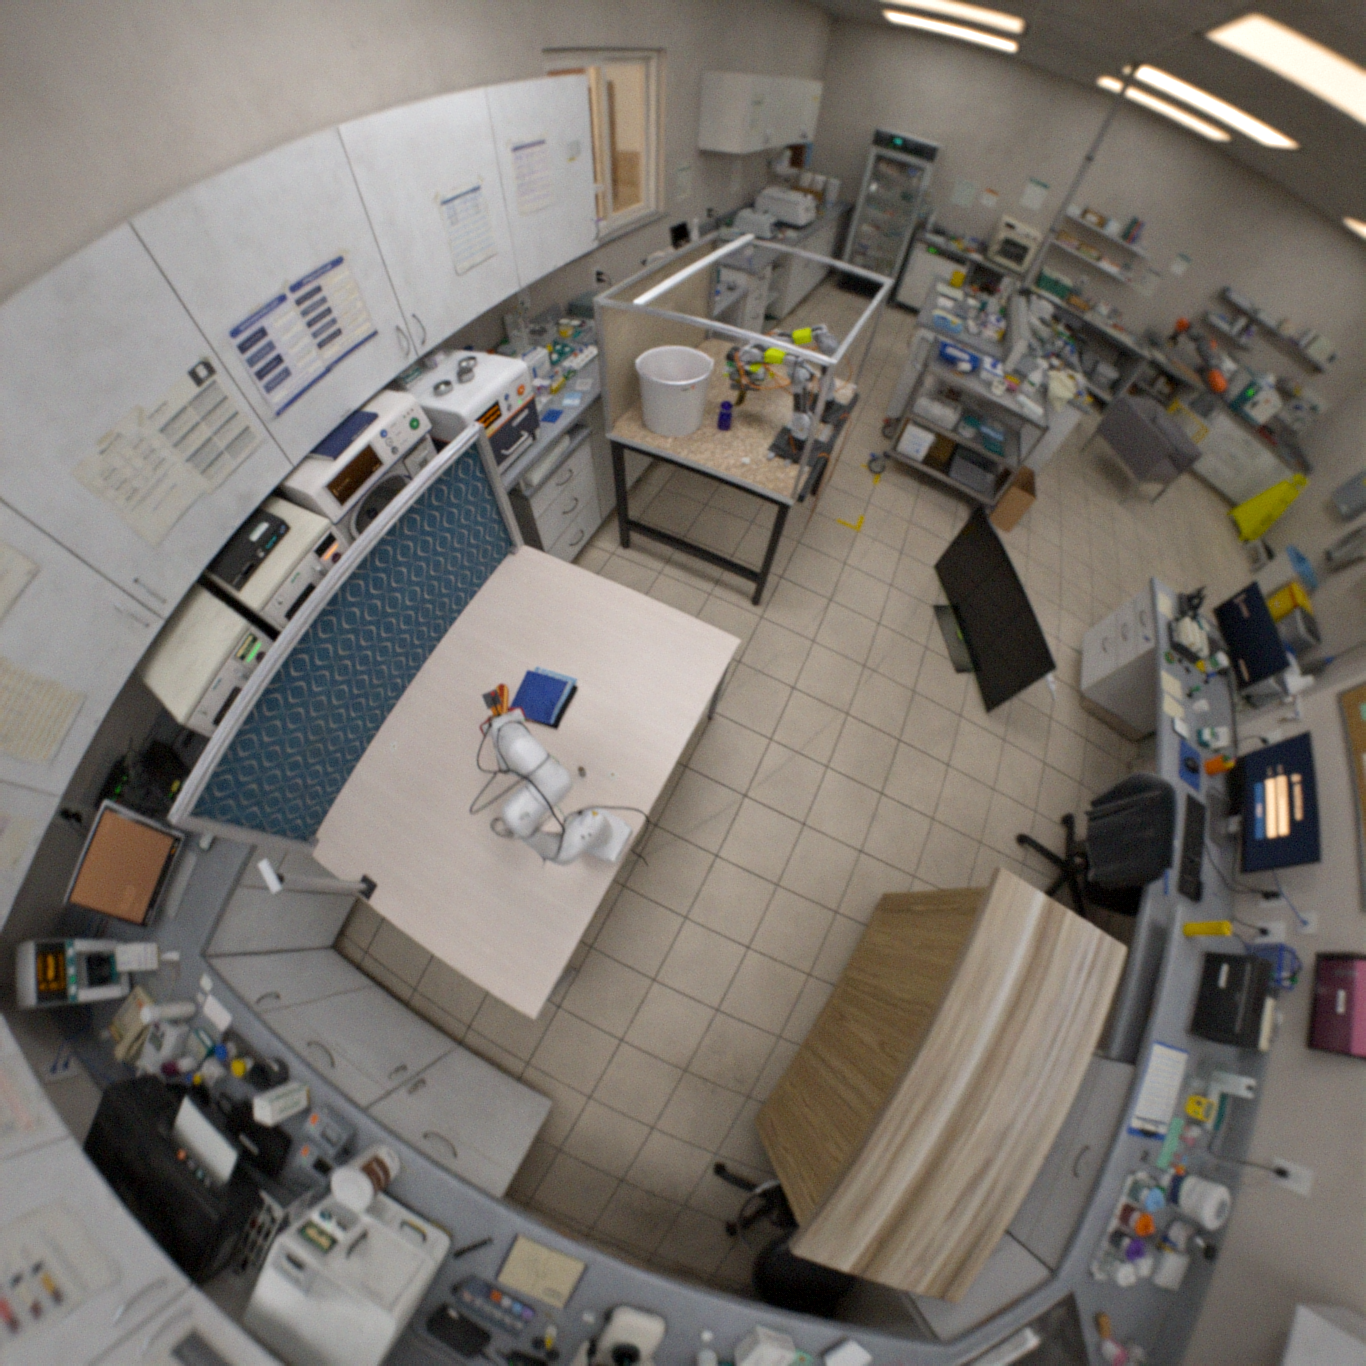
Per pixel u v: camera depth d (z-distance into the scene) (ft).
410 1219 2.526
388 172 2.446
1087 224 8.043
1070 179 7.511
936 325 7.598
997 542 6.664
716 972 6.216
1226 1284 1.679
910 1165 2.934
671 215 7.533
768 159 8.976
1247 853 3.764
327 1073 3.279
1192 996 3.288
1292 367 7.255
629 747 4.902
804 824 6.984
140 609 2.656
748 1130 5.392
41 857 2.684
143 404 1.988
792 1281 3.143
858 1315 3.237
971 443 7.809
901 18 5.228
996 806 7.101
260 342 2.553
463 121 2.573
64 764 2.310
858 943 6.116
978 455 9.011
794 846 6.867
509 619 5.398
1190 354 9.391
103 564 2.216
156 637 3.097
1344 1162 1.477
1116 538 9.661
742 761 7.297
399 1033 4.790
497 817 4.610
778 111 6.322
